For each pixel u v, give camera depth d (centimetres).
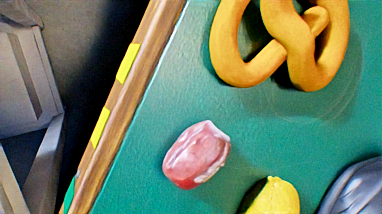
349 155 18.4
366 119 17.7
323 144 17.3
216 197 16.0
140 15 81.9
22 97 56.6
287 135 16.1
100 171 13.2
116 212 14.2
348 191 17.7
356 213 17.0
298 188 17.9
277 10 11.1
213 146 11.7
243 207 16.4
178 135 13.8
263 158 16.1
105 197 13.7
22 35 61.6
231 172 15.7
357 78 16.3
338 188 18.2
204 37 12.6
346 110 16.9
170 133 13.7
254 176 16.3
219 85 13.6
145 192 14.4
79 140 88.9
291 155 16.7
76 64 81.0
